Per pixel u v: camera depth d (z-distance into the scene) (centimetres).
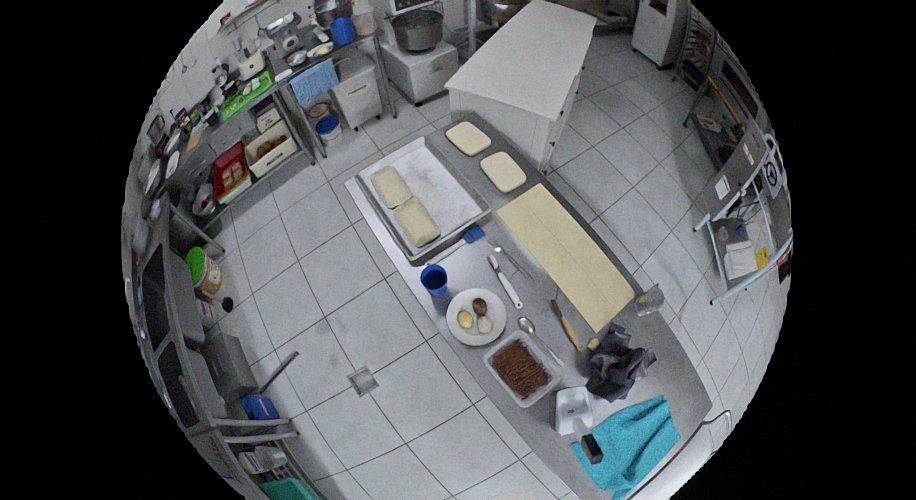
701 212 202.0
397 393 163.1
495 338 88.4
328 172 228.0
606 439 72.7
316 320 181.6
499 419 154.8
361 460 144.3
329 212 213.1
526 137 132.8
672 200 207.2
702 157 226.7
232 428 131.0
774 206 101.8
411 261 101.2
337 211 213.0
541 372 81.6
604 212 204.6
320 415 156.2
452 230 104.6
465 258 100.9
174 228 167.5
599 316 90.6
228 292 190.1
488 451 146.6
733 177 129.8
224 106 150.2
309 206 216.2
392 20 181.6
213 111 137.9
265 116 198.4
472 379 165.5
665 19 207.2
